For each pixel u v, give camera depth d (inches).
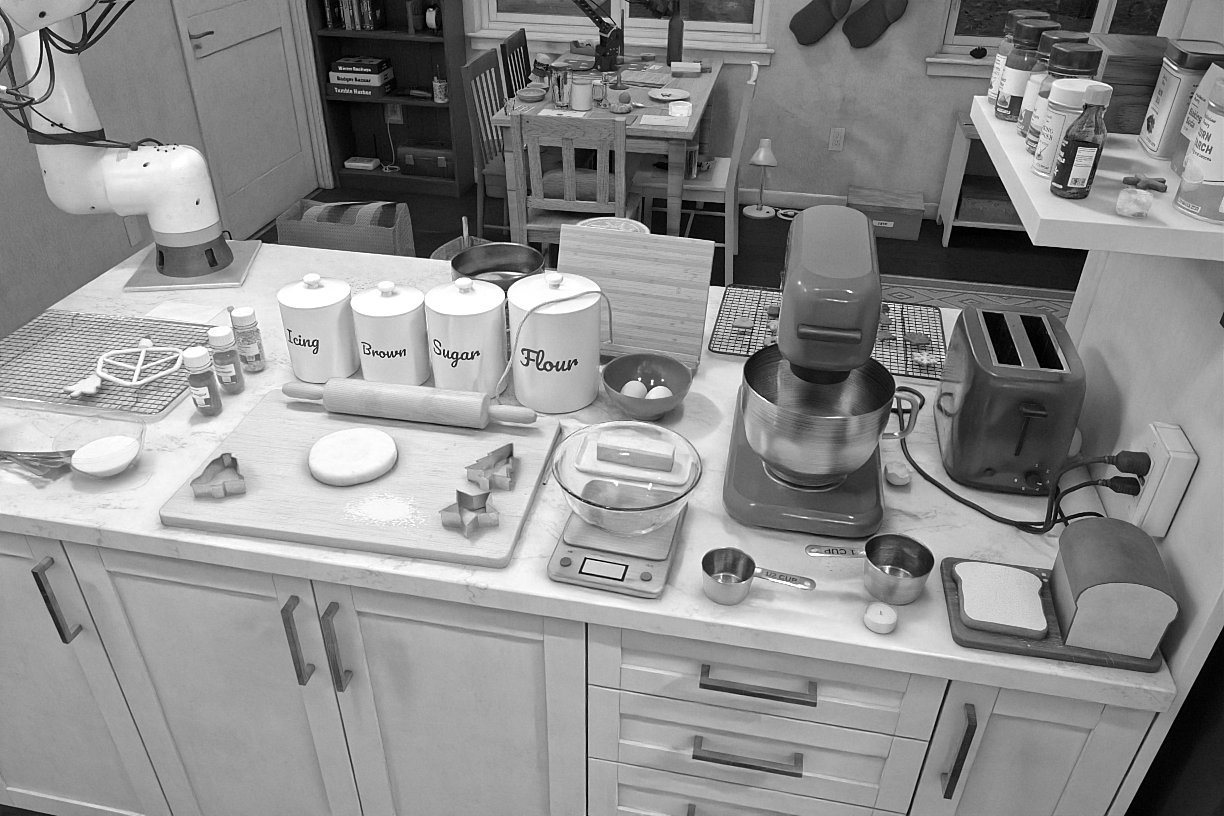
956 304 155.08
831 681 46.46
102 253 134.35
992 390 50.31
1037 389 49.69
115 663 57.55
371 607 50.01
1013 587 45.29
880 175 186.60
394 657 52.24
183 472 54.08
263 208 179.21
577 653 48.71
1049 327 54.74
